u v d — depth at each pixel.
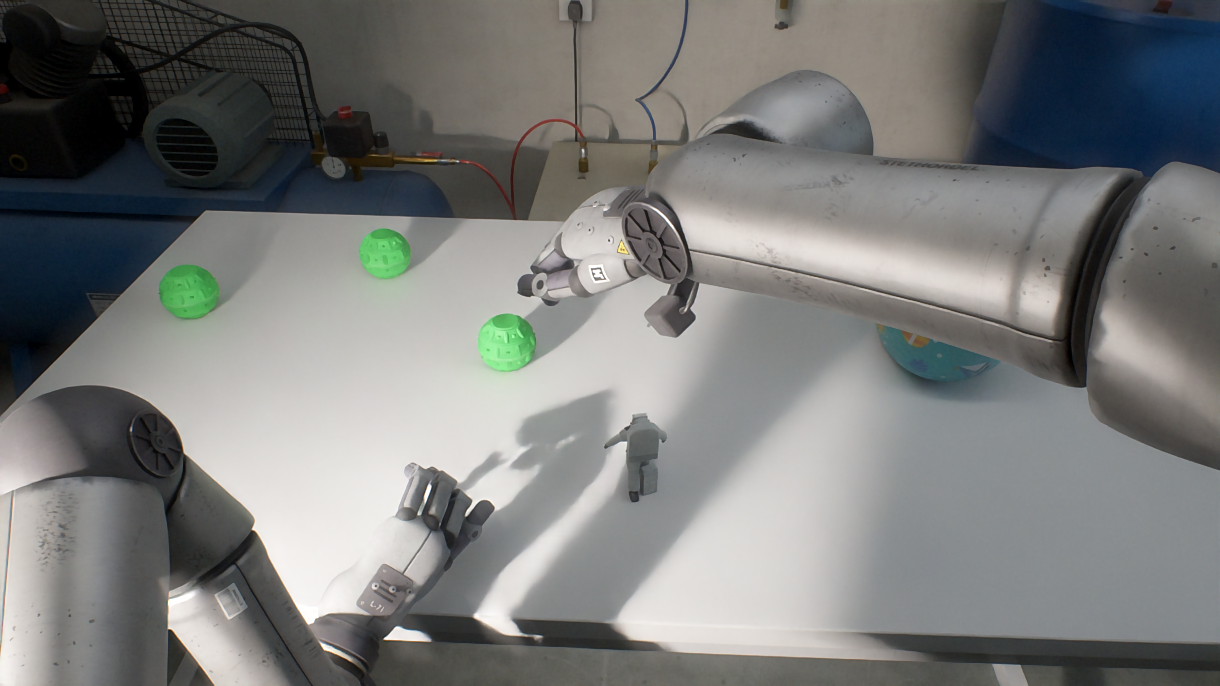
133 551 0.399
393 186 1.911
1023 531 0.825
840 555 0.796
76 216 1.863
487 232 1.320
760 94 0.393
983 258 0.252
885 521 0.833
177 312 1.073
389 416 0.949
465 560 0.782
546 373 1.022
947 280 0.262
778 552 0.797
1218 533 0.826
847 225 0.291
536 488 0.861
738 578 0.771
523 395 0.986
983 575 0.779
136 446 0.420
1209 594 0.764
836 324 1.123
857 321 1.130
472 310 1.134
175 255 1.241
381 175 1.959
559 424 0.944
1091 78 1.489
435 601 0.743
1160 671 1.571
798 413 0.968
